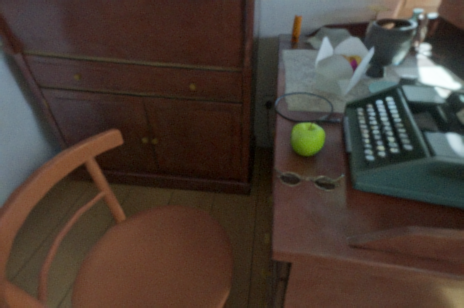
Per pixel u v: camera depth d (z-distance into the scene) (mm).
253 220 1454
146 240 835
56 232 1407
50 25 1160
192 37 1109
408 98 658
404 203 552
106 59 1231
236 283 1205
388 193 550
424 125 624
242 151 1415
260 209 1509
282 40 1313
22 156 1510
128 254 802
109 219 1460
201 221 885
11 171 1461
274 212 530
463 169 488
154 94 1302
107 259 791
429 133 550
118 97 1319
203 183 1562
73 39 1180
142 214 904
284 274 578
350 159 614
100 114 1385
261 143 1929
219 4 1029
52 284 1218
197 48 1131
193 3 1039
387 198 561
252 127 1609
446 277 448
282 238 486
